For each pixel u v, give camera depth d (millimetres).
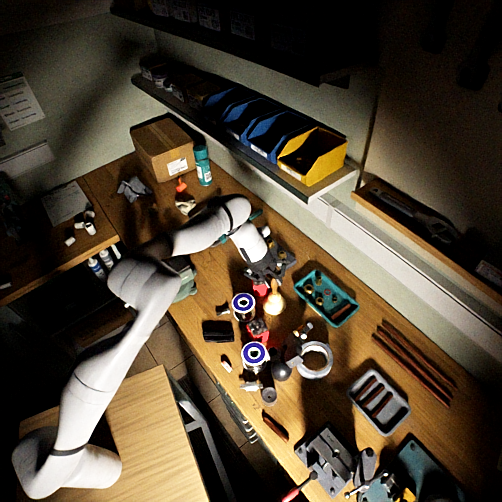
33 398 1663
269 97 1055
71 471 554
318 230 1234
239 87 1160
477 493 720
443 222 697
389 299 1082
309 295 1128
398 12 580
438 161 654
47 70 1292
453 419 831
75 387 501
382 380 904
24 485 506
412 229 708
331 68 617
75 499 735
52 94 1362
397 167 754
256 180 1429
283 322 1071
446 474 740
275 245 1261
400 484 710
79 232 1400
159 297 495
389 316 1059
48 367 1598
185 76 1260
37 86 1305
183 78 1247
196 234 630
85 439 541
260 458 1532
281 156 885
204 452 1559
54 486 529
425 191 721
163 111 1778
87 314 1599
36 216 1494
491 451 774
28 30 1173
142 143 1560
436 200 708
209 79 1298
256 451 1555
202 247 652
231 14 751
